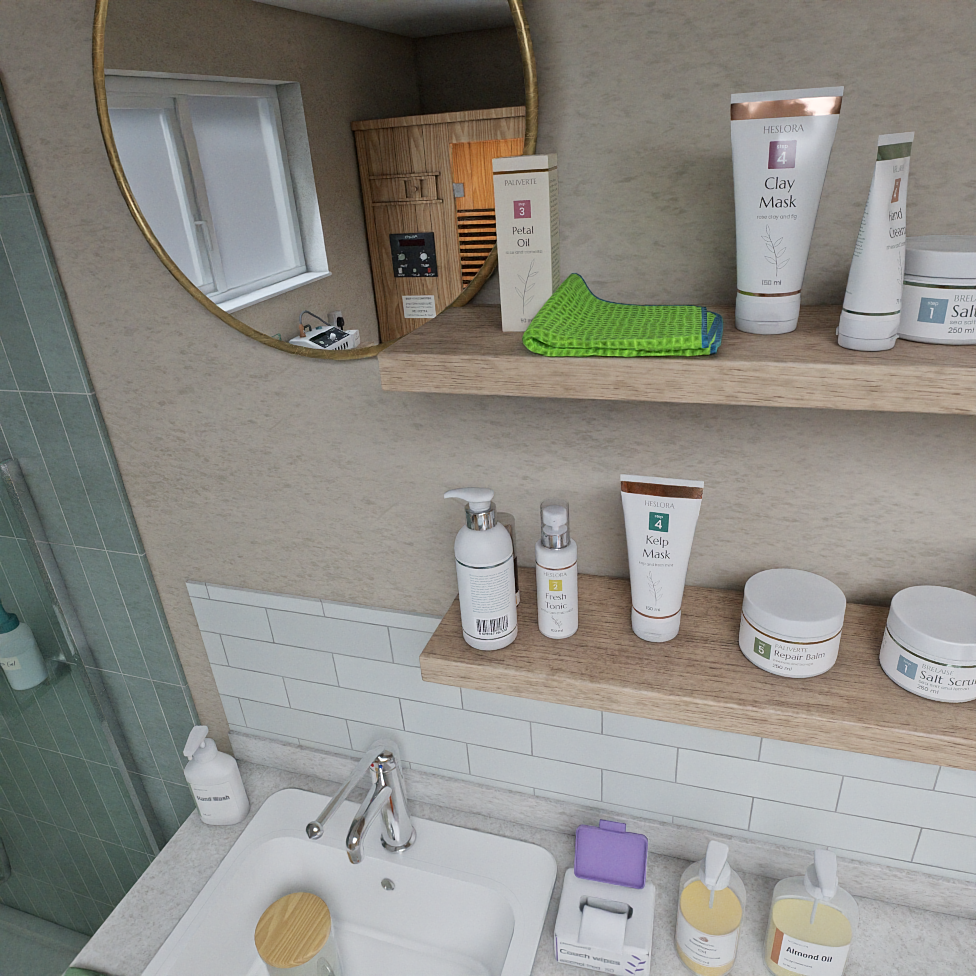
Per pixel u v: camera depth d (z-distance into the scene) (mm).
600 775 1011
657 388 549
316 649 1078
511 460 844
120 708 1314
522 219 600
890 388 497
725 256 677
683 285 700
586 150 674
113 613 1195
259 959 1056
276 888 1097
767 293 565
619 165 671
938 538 730
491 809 1101
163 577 1127
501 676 727
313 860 1088
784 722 646
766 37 593
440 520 913
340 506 953
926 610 654
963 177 592
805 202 540
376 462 904
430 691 1042
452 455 866
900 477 715
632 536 715
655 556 710
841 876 945
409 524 931
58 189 873
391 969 1034
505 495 867
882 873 921
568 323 592
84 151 839
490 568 704
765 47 596
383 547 961
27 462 1098
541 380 575
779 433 734
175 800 1396
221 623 1119
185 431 980
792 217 544
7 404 1056
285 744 1196
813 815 926
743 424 741
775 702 655
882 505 733
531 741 1023
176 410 969
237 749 1239
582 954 881
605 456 805
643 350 545
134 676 1255
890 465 713
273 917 980
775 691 667
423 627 991
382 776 988
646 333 563
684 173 657
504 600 727
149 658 1218
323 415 898
